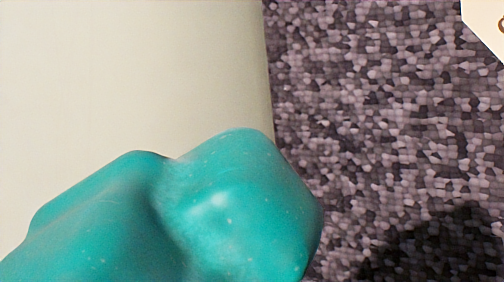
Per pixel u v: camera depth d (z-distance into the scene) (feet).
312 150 0.915
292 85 0.924
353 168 0.881
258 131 0.370
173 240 0.334
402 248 0.852
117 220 0.317
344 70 0.876
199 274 0.332
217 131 0.930
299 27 0.909
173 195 0.348
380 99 0.851
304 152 0.922
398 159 0.844
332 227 0.907
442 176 0.814
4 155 0.797
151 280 0.309
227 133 0.369
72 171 0.835
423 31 0.811
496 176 0.777
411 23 0.819
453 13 0.789
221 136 0.369
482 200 0.789
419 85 0.820
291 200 0.352
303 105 0.916
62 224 0.332
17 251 0.341
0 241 0.793
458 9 0.785
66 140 0.832
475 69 0.780
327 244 0.914
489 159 0.780
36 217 0.375
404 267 0.852
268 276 0.343
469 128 0.790
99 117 0.852
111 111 0.859
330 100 0.892
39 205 0.815
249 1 0.956
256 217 0.340
